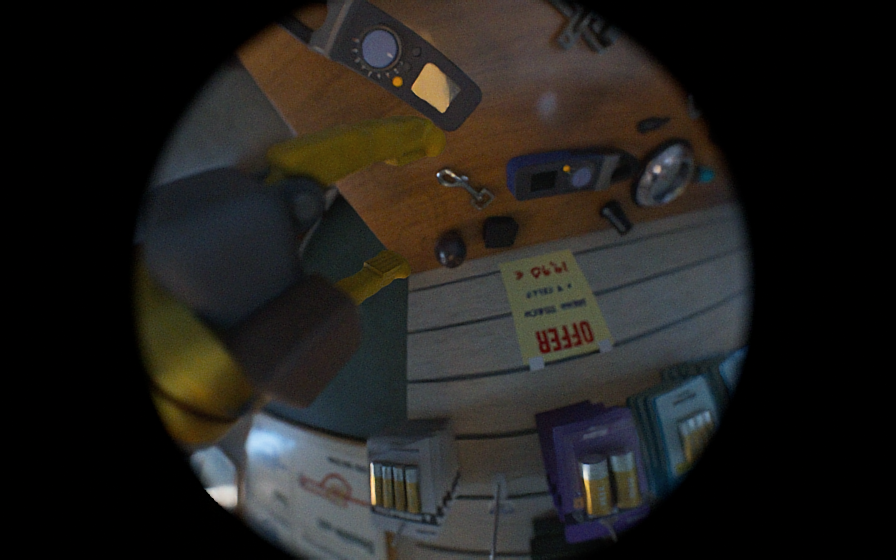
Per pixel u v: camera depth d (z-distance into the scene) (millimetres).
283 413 379
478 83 141
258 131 618
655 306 224
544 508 144
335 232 804
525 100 153
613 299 263
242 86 407
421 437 162
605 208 267
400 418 305
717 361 92
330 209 1028
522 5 70
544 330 283
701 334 164
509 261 378
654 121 129
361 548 160
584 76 118
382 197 262
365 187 244
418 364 325
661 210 273
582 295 288
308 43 74
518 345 287
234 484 257
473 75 133
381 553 152
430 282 416
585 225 328
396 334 407
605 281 284
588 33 76
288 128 664
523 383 253
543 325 288
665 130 140
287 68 97
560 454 116
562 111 158
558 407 217
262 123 593
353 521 195
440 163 224
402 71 109
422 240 350
